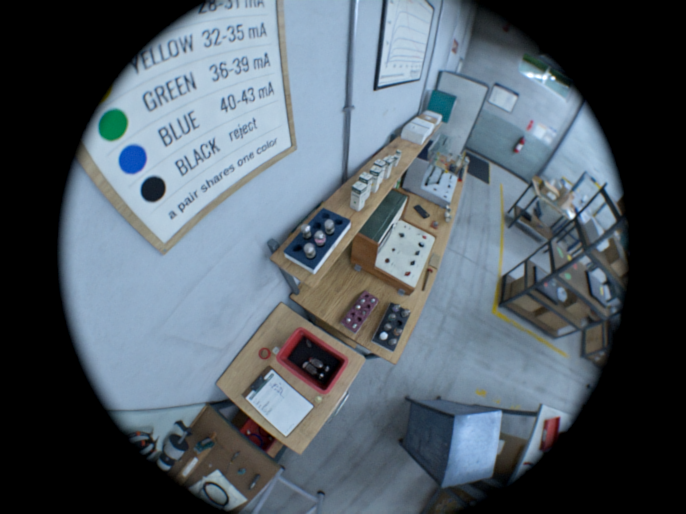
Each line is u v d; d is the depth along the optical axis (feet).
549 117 7.783
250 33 0.763
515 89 8.195
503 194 11.003
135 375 1.099
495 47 6.766
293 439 2.193
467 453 2.003
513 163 12.297
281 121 1.532
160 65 0.491
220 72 0.823
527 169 11.746
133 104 0.505
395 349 3.221
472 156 13.630
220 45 0.685
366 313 3.478
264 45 0.910
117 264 0.822
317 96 1.740
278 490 3.084
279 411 2.424
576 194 7.911
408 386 5.161
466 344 5.849
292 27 0.966
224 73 0.849
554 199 6.520
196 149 1.024
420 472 3.510
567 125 7.061
